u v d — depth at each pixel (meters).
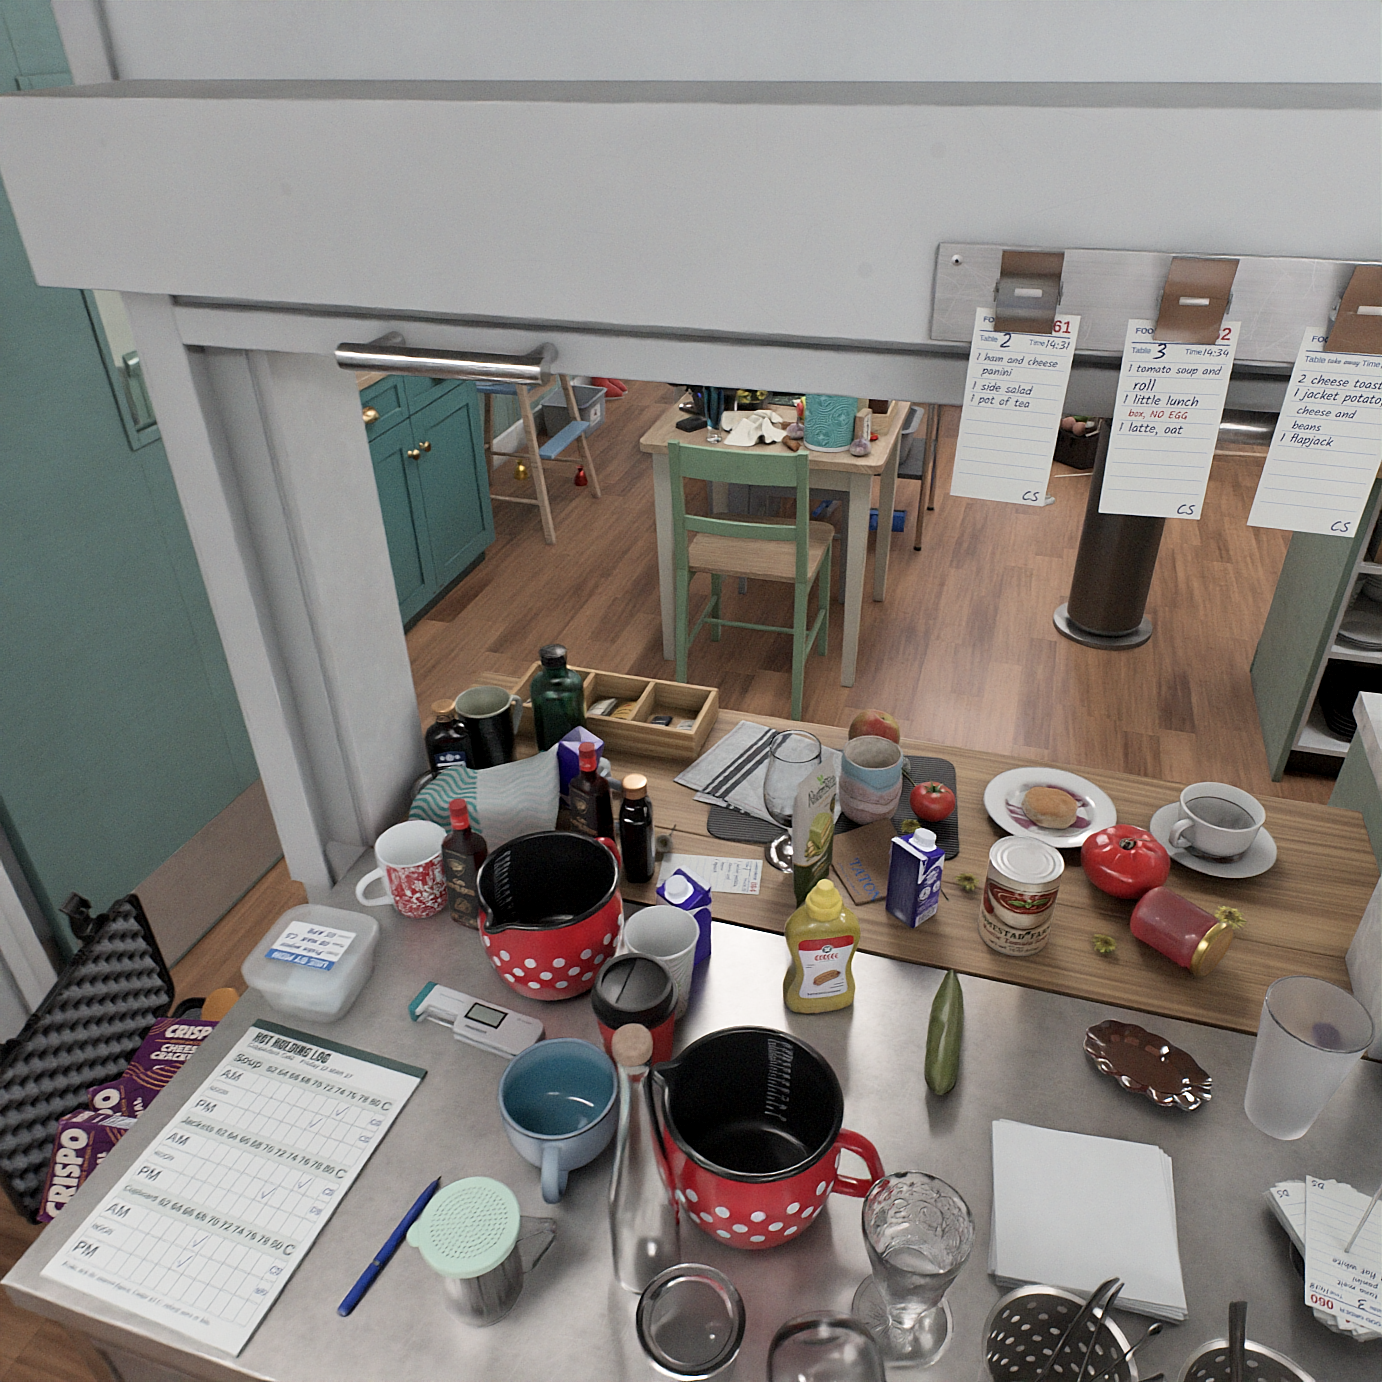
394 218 0.786
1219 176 0.622
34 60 1.792
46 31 1.803
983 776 1.537
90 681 2.109
